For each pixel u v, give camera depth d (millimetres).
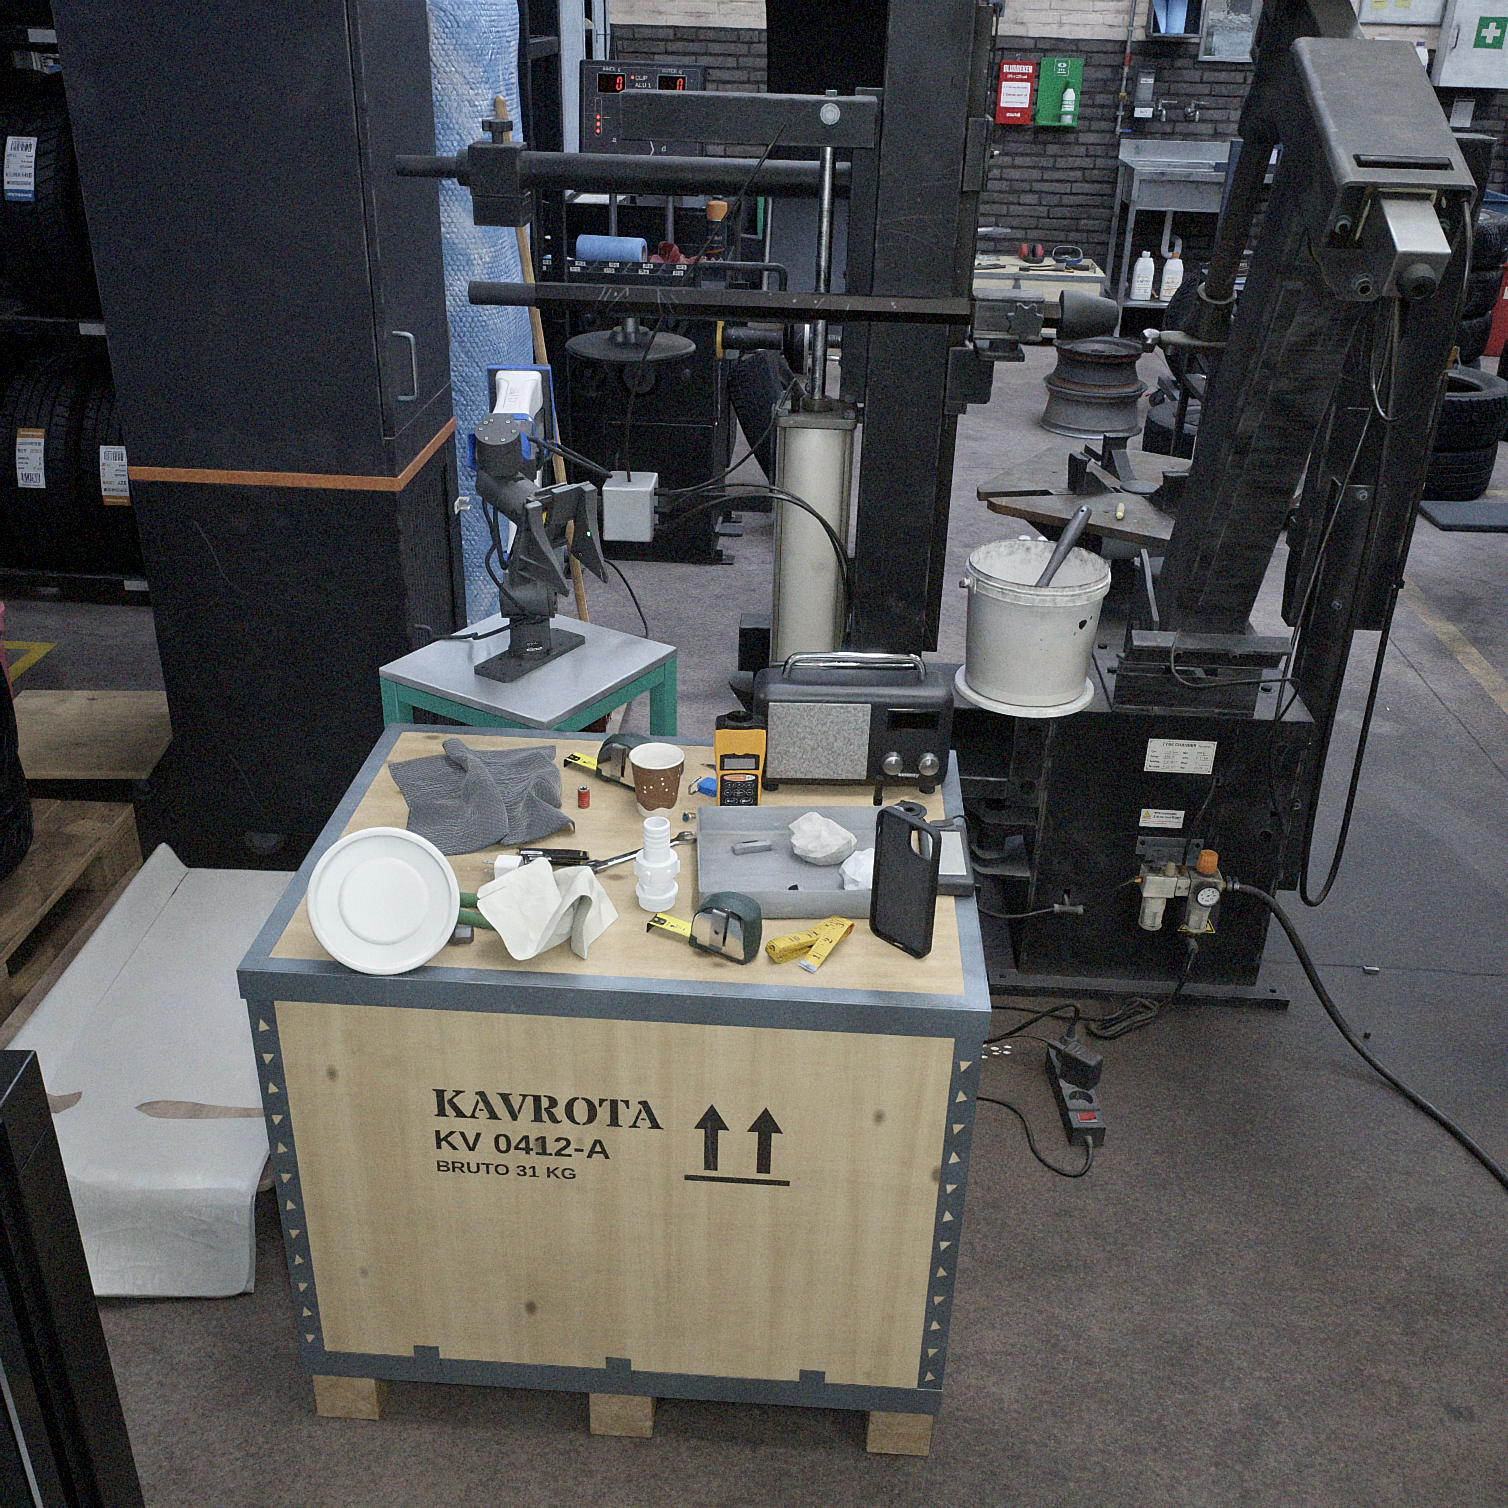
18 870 2828
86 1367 1598
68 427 4099
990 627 2515
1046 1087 2572
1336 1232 2289
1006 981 2799
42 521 4157
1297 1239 2274
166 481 2655
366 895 1603
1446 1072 2638
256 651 2796
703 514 4731
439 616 3013
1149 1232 2278
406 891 1608
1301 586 2619
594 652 2408
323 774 2908
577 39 5534
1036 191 8128
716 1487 1873
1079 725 2581
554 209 4199
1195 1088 2581
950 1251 1751
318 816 2952
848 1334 1822
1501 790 3587
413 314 2675
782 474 2392
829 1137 1684
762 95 2175
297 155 2394
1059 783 2634
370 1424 1941
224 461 2632
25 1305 1480
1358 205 1694
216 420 2599
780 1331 1826
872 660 1948
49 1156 1500
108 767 3291
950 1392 2009
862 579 2472
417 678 2301
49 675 3940
